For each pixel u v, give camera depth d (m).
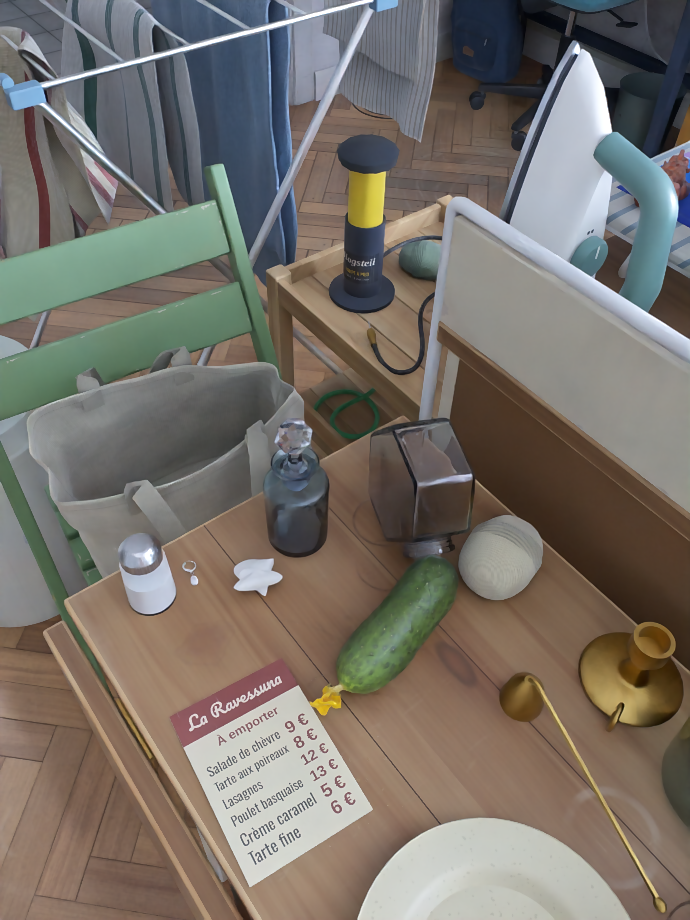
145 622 0.685
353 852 0.567
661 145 2.581
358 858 0.565
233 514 0.764
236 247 1.099
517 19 2.916
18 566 1.381
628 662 0.641
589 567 0.782
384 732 0.625
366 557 0.734
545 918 0.538
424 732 0.626
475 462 0.862
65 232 1.186
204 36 1.296
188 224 1.069
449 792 0.596
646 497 0.663
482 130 2.842
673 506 0.643
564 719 0.635
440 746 0.619
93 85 1.252
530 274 0.658
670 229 0.627
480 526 0.704
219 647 0.671
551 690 0.651
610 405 0.651
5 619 1.483
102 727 0.650
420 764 0.609
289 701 0.638
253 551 0.736
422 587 0.656
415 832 0.577
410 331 1.213
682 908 0.548
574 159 0.647
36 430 0.893
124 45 1.129
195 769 0.602
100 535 0.878
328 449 1.401
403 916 0.529
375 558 0.733
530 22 3.189
